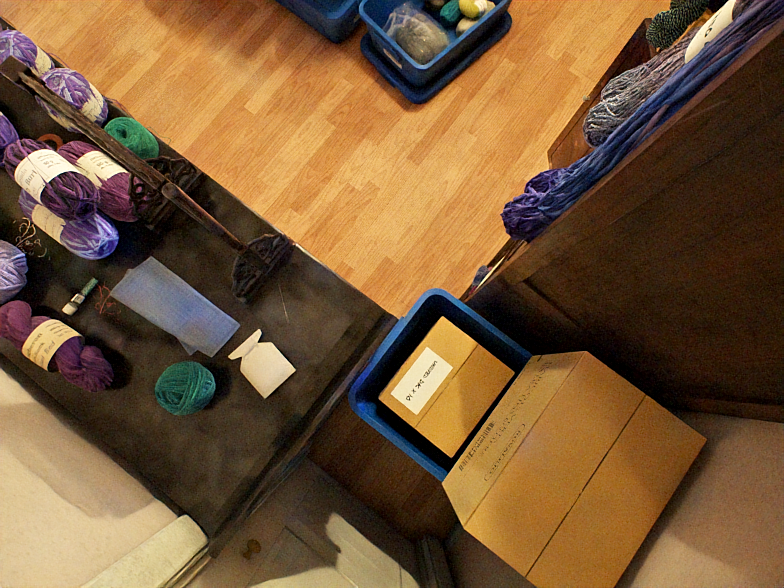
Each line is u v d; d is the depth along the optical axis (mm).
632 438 826
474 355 1180
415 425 1152
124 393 768
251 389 769
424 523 1717
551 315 946
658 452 822
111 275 800
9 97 854
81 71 2014
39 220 744
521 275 874
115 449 753
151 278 782
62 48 2032
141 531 657
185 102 1990
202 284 797
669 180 424
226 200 822
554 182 804
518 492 812
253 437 756
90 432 790
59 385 770
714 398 731
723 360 633
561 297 852
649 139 434
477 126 1972
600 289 718
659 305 634
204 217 524
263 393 749
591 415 833
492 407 1537
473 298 1261
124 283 775
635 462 820
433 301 1255
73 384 770
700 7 721
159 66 2018
